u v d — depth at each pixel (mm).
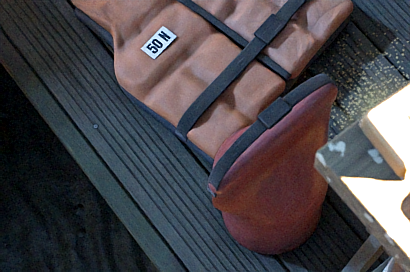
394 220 631
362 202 636
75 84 1545
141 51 1475
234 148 1031
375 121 626
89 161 1491
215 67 1467
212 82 1452
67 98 1535
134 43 1488
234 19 1511
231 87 1459
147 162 1492
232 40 1540
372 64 1570
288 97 1046
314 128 1190
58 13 1599
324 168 659
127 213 1458
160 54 1474
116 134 1511
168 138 1510
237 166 1075
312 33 1519
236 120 1432
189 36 1496
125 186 1477
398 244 625
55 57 1565
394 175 644
